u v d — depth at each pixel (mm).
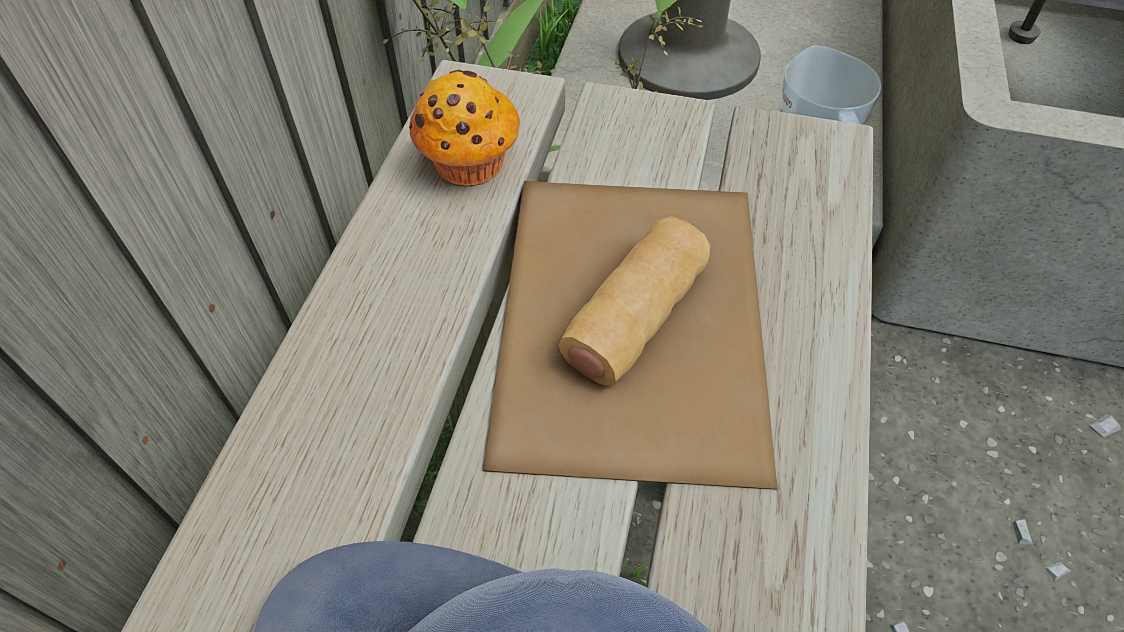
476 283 517
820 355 483
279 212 690
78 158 451
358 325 496
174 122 538
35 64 411
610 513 421
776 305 506
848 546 410
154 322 556
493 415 455
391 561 387
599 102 630
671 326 494
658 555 408
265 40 615
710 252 531
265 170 656
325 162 752
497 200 563
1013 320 997
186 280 576
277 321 733
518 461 437
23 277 431
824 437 449
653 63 1170
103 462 533
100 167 471
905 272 980
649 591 329
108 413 518
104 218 485
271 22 616
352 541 412
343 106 778
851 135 607
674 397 463
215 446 662
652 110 624
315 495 427
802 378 473
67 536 505
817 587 397
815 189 571
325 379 472
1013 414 977
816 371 476
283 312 733
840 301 508
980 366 1022
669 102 630
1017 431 963
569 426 451
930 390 1000
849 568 403
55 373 464
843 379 472
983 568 860
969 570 859
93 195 469
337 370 476
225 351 645
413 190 569
